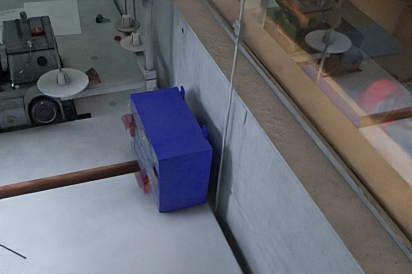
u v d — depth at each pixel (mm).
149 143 876
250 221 813
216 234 899
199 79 896
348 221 551
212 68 810
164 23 1046
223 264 851
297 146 643
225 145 841
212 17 902
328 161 622
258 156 708
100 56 1321
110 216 929
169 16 993
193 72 922
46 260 856
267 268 788
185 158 804
